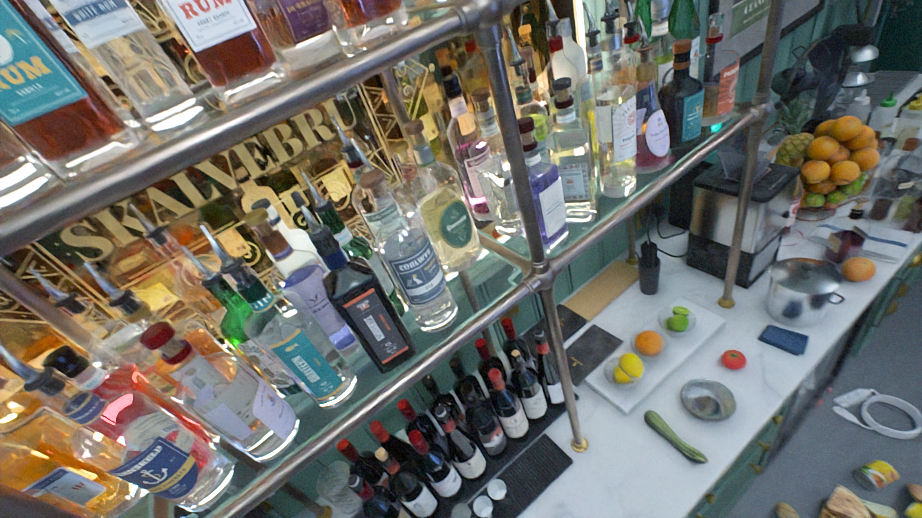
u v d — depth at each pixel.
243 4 0.384
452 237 0.732
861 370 1.906
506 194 0.742
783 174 1.154
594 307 1.434
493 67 0.491
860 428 1.738
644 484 0.997
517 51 0.689
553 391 1.139
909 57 2.741
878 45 2.818
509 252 0.779
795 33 1.685
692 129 0.846
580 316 1.418
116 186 0.337
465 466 1.045
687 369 1.183
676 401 1.124
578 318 1.414
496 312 0.677
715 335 1.236
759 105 0.896
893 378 1.842
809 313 1.127
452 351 0.652
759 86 0.880
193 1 0.366
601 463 1.062
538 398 1.107
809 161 1.330
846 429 1.750
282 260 0.588
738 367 1.114
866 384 1.856
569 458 1.084
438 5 0.518
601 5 1.028
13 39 0.314
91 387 0.512
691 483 0.970
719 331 1.242
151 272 0.737
